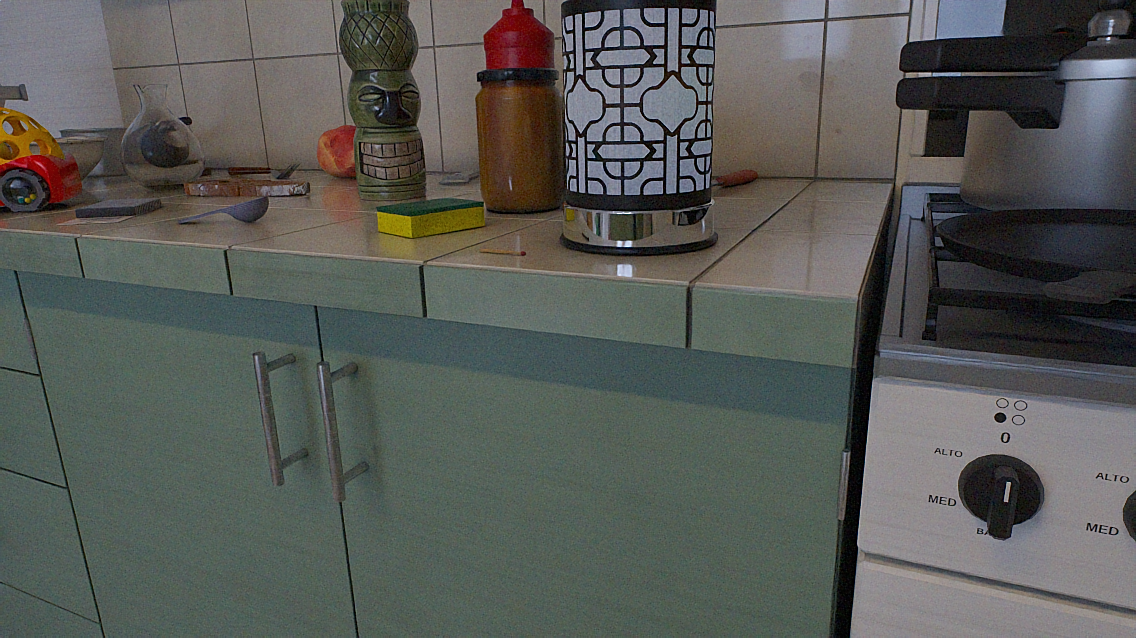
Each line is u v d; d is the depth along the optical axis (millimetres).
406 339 609
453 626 675
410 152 884
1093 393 388
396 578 691
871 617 479
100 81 1540
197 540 814
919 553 454
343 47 847
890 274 588
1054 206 627
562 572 603
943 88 509
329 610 747
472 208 660
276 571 768
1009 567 434
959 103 524
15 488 960
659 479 541
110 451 842
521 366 567
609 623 596
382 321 615
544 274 491
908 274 611
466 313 521
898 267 611
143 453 814
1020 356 400
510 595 635
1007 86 554
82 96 1577
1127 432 389
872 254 519
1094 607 426
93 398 828
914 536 453
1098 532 408
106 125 1569
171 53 1419
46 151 925
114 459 842
